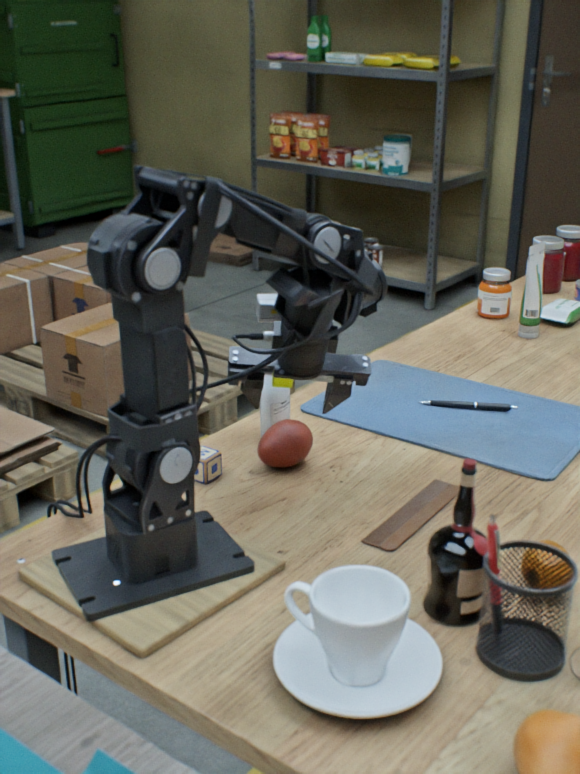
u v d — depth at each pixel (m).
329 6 4.923
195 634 0.910
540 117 4.422
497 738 0.787
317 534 1.075
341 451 1.264
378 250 4.649
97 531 1.059
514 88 4.455
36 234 5.710
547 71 4.277
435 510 1.117
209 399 3.201
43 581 0.971
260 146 5.493
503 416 1.356
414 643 0.878
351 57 4.397
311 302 0.985
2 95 5.075
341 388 1.100
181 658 0.878
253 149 4.850
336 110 5.097
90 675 2.137
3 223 5.325
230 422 3.324
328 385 1.132
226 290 4.779
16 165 5.553
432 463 1.234
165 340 0.881
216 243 5.391
